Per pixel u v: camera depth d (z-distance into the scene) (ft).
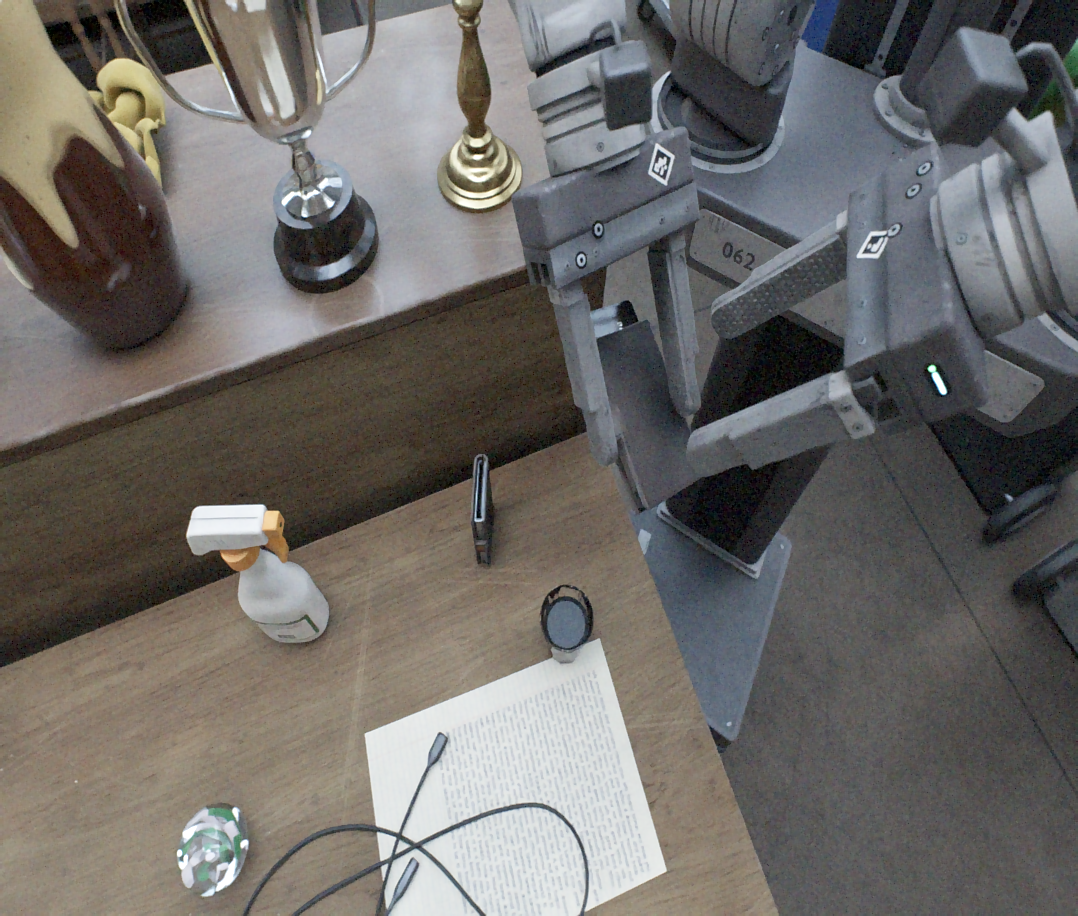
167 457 2.004
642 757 2.202
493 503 2.634
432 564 2.512
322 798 2.133
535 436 2.805
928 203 0.934
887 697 5.046
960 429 5.798
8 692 2.272
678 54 1.982
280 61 1.477
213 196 2.167
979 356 0.866
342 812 2.115
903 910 4.394
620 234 1.196
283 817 2.106
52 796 2.122
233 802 2.123
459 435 2.567
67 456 1.838
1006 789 4.744
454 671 2.328
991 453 5.525
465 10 1.758
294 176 1.915
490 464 2.823
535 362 2.423
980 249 0.829
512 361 2.363
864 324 0.921
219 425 1.996
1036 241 0.784
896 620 5.329
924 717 4.978
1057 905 4.405
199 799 2.126
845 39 2.137
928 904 4.411
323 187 1.878
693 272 7.081
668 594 4.581
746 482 4.002
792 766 4.815
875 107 2.021
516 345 2.305
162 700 2.268
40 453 1.793
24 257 1.545
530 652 2.362
